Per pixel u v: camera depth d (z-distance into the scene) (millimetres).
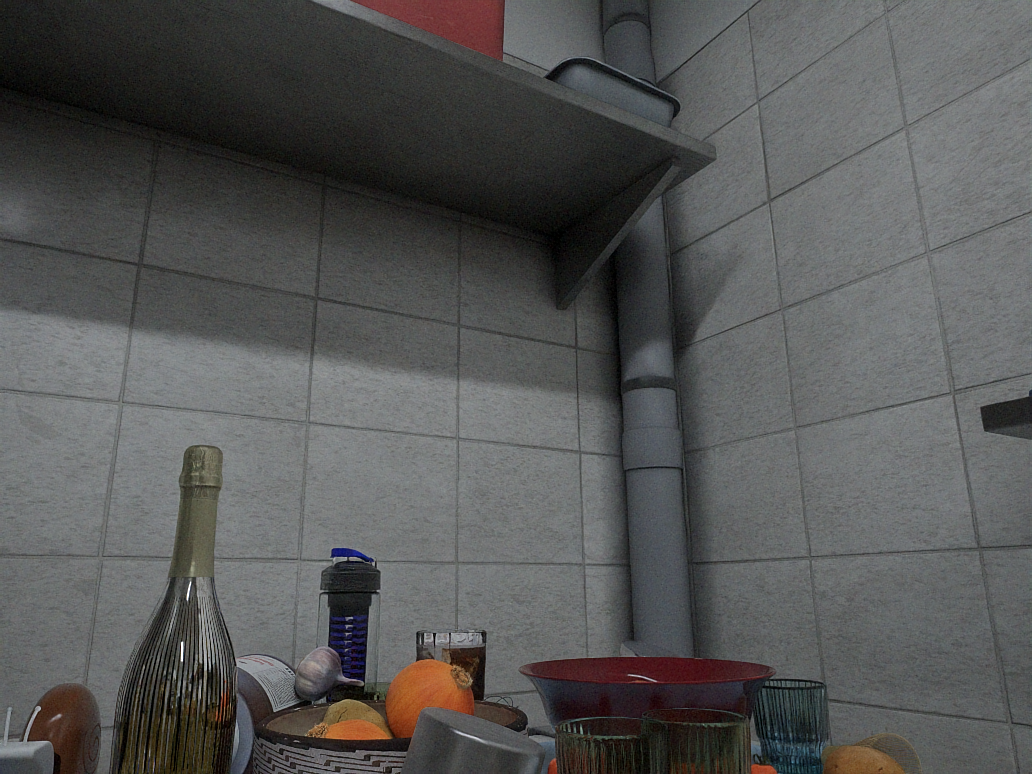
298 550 1063
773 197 1282
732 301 1332
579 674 923
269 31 908
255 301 1116
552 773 682
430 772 433
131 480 973
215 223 1112
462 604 1172
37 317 961
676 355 1441
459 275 1318
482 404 1278
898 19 1117
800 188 1235
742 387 1286
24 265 968
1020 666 865
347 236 1221
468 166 1201
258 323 1110
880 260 1091
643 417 1341
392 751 509
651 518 1291
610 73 1132
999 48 981
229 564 1011
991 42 991
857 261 1124
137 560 956
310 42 927
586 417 1389
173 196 1089
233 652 606
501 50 1057
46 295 973
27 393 937
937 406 990
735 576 1244
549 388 1360
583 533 1325
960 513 946
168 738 545
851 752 646
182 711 552
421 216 1305
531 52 1545
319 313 1164
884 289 1079
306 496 1086
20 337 946
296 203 1188
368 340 1196
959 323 979
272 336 1117
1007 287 933
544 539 1278
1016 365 912
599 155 1174
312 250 1183
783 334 1226
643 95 1167
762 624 1184
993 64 985
